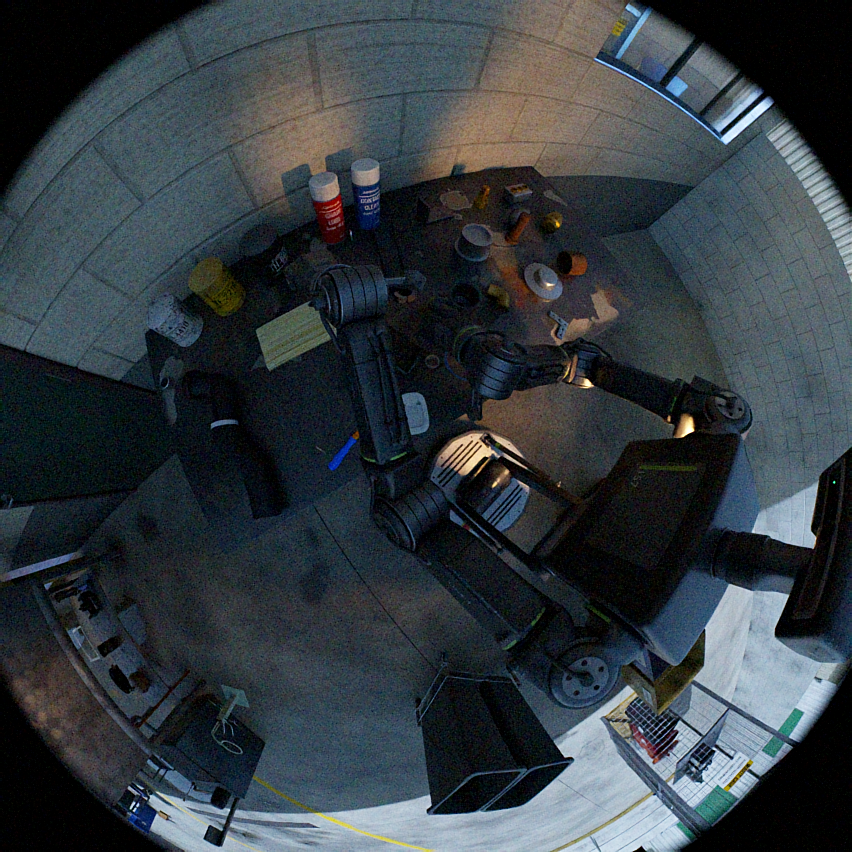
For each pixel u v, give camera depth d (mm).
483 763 625
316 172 465
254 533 556
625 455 426
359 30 132
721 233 1154
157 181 234
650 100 313
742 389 1728
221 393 511
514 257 666
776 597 1439
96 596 876
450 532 357
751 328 1360
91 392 505
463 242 589
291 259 600
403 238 635
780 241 631
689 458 282
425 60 239
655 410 387
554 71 276
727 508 204
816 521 75
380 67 237
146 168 191
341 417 594
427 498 370
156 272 421
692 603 192
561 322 662
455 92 350
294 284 410
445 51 219
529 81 321
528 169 710
